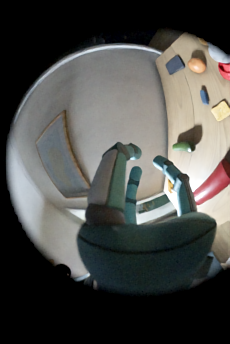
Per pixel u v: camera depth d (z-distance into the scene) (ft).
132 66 0.398
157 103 1.022
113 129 1.047
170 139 1.312
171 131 1.203
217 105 0.226
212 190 0.406
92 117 0.813
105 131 1.015
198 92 0.336
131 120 1.070
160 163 0.380
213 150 0.525
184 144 0.817
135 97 0.873
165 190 2.068
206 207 0.626
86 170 1.175
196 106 0.506
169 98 0.847
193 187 0.964
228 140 0.280
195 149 0.739
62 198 1.126
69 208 1.368
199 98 0.388
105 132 1.023
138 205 7.439
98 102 0.716
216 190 0.360
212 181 0.423
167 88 0.726
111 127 1.020
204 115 0.471
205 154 0.663
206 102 0.317
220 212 0.318
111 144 1.152
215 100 0.209
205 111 0.427
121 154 0.176
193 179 0.954
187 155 1.003
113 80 0.548
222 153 0.400
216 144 0.461
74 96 0.400
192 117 0.661
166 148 1.549
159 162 0.385
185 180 0.245
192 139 0.817
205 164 0.689
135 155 0.333
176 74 0.349
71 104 0.465
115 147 0.178
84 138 0.916
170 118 1.086
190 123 0.742
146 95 0.894
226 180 0.254
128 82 0.659
